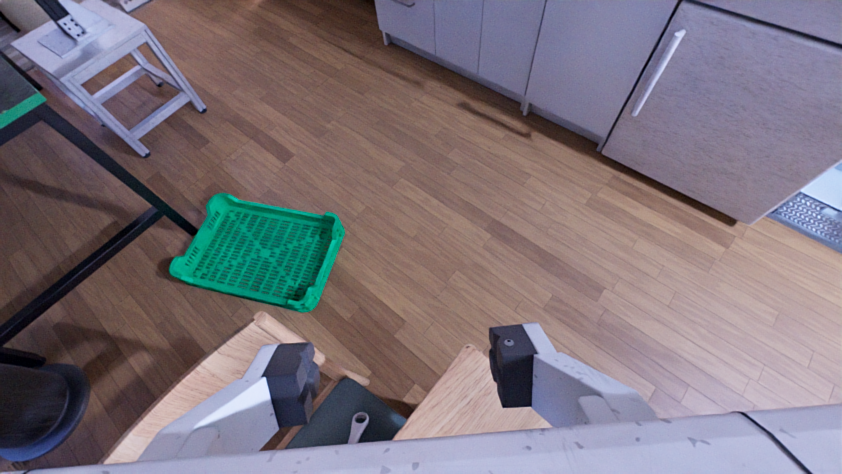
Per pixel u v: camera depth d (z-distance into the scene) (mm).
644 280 1361
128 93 2119
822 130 1035
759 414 65
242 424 92
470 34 1661
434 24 1762
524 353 98
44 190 1816
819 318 1251
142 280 1533
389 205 1609
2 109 950
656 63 1194
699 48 1088
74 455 1237
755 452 57
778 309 1275
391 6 1860
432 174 1670
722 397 1164
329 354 1327
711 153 1282
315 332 1369
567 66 1439
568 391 89
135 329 1433
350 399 824
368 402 818
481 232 1510
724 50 1053
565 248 1447
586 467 57
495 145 1719
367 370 1290
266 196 1687
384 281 1443
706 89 1152
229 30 2334
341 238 1537
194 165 1814
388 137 1797
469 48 1722
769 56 997
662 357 1233
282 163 1773
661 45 1148
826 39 906
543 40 1428
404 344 1322
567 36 1355
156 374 1343
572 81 1471
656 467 56
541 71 1532
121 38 1544
